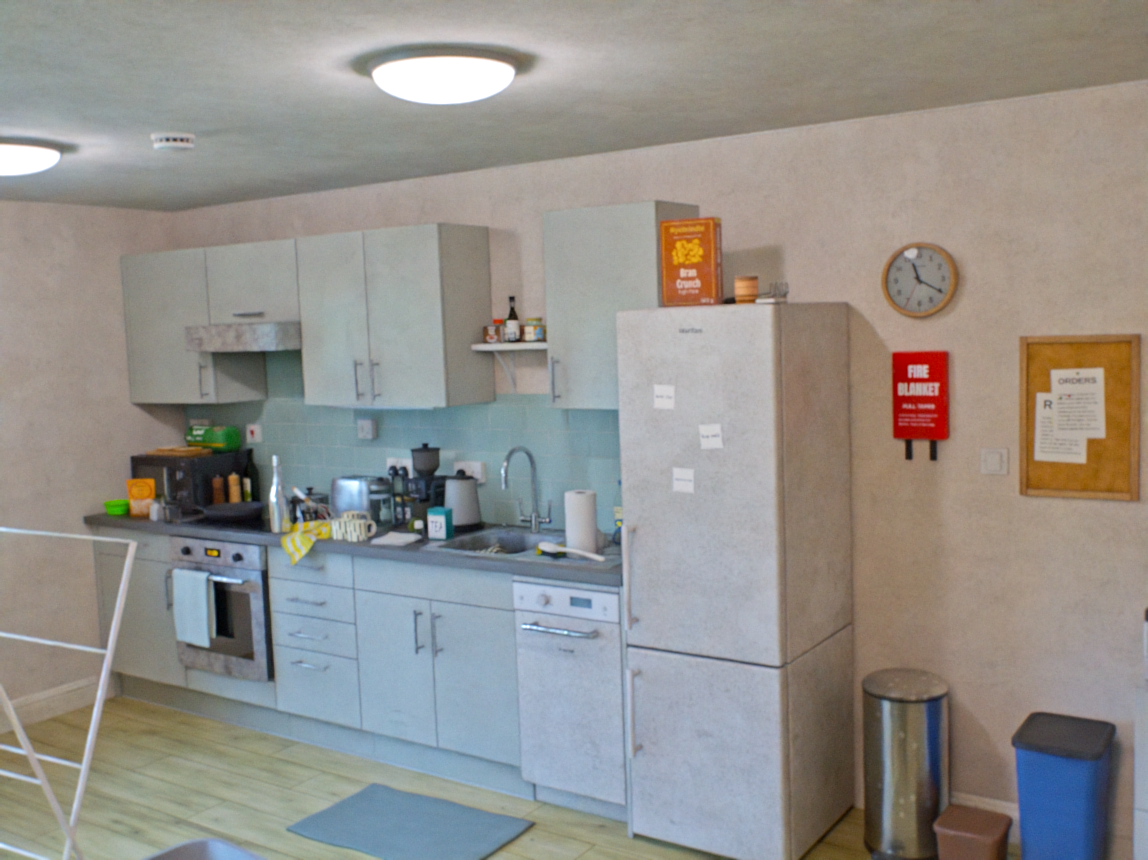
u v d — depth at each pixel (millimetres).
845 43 2718
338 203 5171
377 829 3997
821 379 3661
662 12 2382
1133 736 3509
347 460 5289
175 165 4257
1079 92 3414
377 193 5032
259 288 5048
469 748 4270
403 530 4753
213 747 4871
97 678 5548
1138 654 3478
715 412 3487
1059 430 3525
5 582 5157
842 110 3620
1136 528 3446
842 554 3849
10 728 5175
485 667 4186
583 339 4113
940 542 3784
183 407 5920
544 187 4531
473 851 3797
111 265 5559
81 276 5429
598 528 4280
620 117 3598
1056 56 2947
